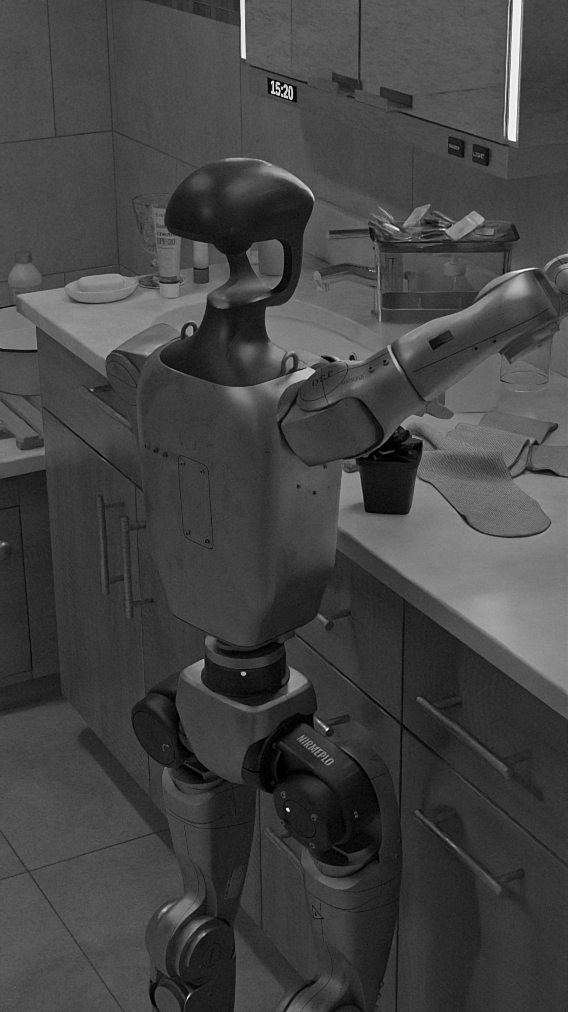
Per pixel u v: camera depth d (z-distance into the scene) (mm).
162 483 1768
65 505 2938
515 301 1588
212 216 1611
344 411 1619
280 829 2393
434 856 2007
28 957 2641
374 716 2072
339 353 2777
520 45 2214
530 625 1771
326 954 1944
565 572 1884
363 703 2091
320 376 1644
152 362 1747
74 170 3812
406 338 1617
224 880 2079
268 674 1830
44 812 3002
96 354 2590
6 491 3126
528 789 1793
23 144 3736
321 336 2810
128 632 2784
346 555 1996
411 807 2033
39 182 3784
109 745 2985
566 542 1954
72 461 2861
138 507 2633
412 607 1935
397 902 1930
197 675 1875
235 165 1638
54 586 3082
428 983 2085
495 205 2574
